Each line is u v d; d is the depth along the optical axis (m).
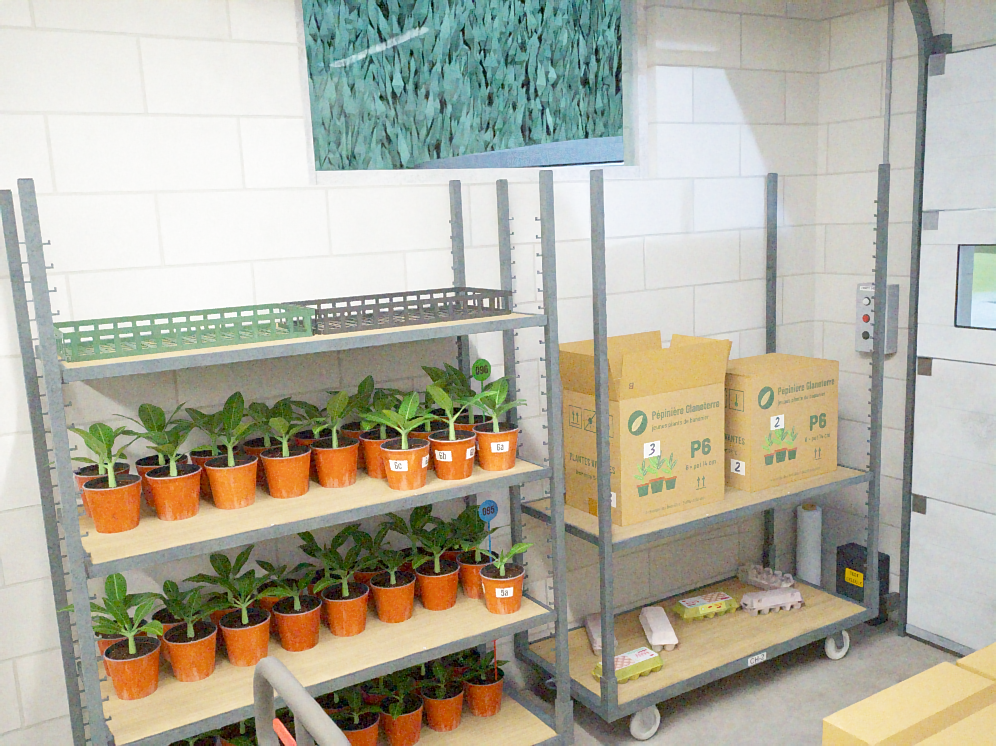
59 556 2.559
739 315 3.905
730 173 3.773
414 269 3.094
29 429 2.554
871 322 3.815
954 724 2.165
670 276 3.680
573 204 3.393
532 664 3.400
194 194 2.697
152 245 2.656
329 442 2.735
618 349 3.420
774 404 3.418
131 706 2.388
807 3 3.871
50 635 2.652
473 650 3.234
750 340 3.959
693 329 3.781
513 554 2.853
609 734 3.240
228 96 2.711
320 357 2.963
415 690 3.055
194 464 2.501
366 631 2.757
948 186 3.441
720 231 3.787
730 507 3.262
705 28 3.606
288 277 2.874
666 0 3.490
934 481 3.649
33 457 2.568
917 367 3.642
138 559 2.159
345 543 3.095
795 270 4.045
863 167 3.838
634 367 3.026
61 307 2.555
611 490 3.133
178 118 2.648
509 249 3.215
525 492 3.451
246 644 2.551
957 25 3.429
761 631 3.543
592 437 3.186
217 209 2.737
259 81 2.751
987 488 3.467
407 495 2.545
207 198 2.718
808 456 3.554
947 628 3.688
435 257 3.129
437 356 3.183
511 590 2.808
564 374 3.254
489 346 3.286
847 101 3.862
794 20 3.845
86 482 2.372
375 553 3.158
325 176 2.945
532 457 3.446
